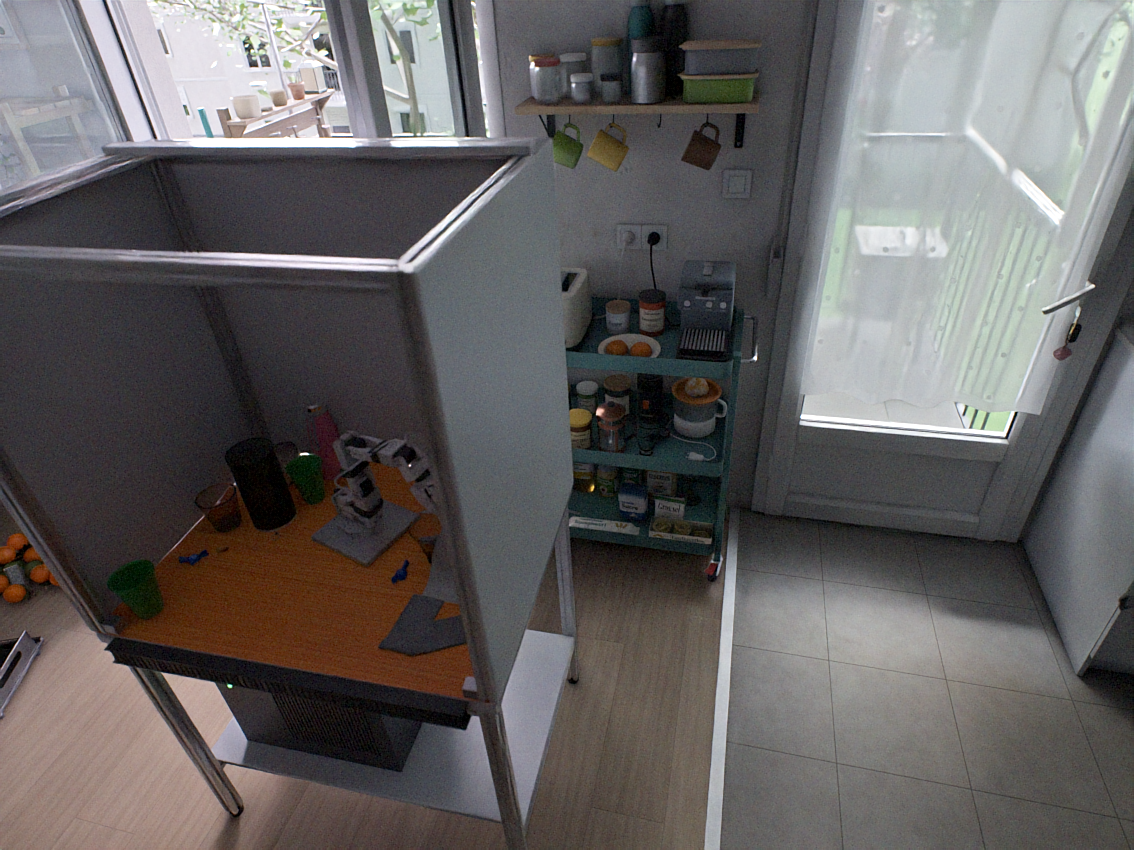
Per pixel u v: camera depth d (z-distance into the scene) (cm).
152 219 143.6
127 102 226.3
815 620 223.8
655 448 226.8
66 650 229.9
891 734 190.9
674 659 214.5
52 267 86.6
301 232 145.7
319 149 120.9
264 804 184.2
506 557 117.0
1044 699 197.0
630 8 183.2
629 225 215.8
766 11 176.3
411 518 158.9
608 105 180.3
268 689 129.3
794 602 230.2
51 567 127.5
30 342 120.6
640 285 227.3
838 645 215.5
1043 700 196.8
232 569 150.4
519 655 191.7
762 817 174.8
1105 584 192.2
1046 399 212.5
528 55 195.8
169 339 150.7
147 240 142.9
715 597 233.8
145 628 138.1
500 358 104.7
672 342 212.3
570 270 216.0
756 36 179.9
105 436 137.0
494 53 197.3
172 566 152.1
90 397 133.0
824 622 223.0
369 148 118.7
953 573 236.9
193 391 158.9
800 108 186.9
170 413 152.8
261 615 139.3
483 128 204.9
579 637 223.2
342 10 136.8
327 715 157.7
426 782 163.7
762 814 175.4
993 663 207.4
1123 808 172.0
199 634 136.2
